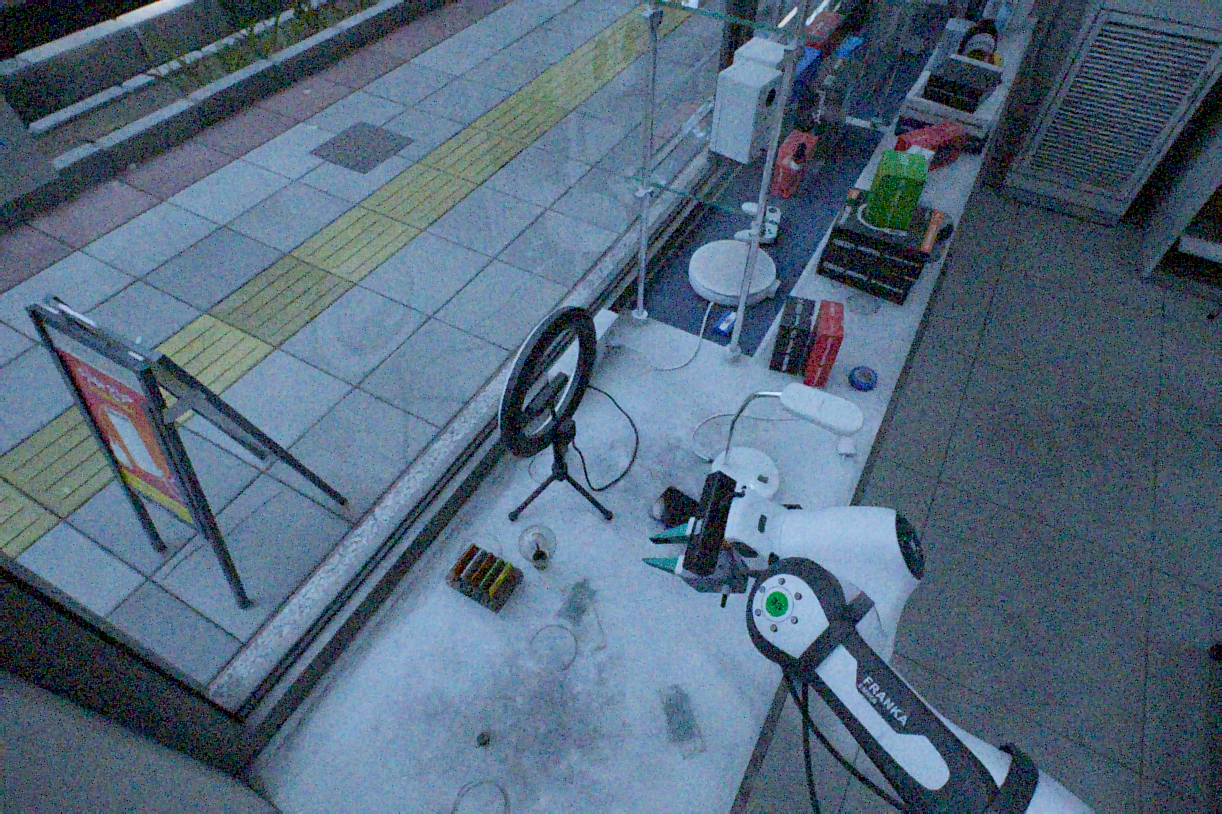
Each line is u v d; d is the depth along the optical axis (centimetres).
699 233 167.7
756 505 75.2
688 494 119.1
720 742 93.5
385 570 103.3
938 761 51.3
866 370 136.9
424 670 98.9
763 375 137.6
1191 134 285.0
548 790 89.3
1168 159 294.9
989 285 268.2
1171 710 166.2
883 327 147.4
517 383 84.5
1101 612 182.0
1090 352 245.3
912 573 66.3
